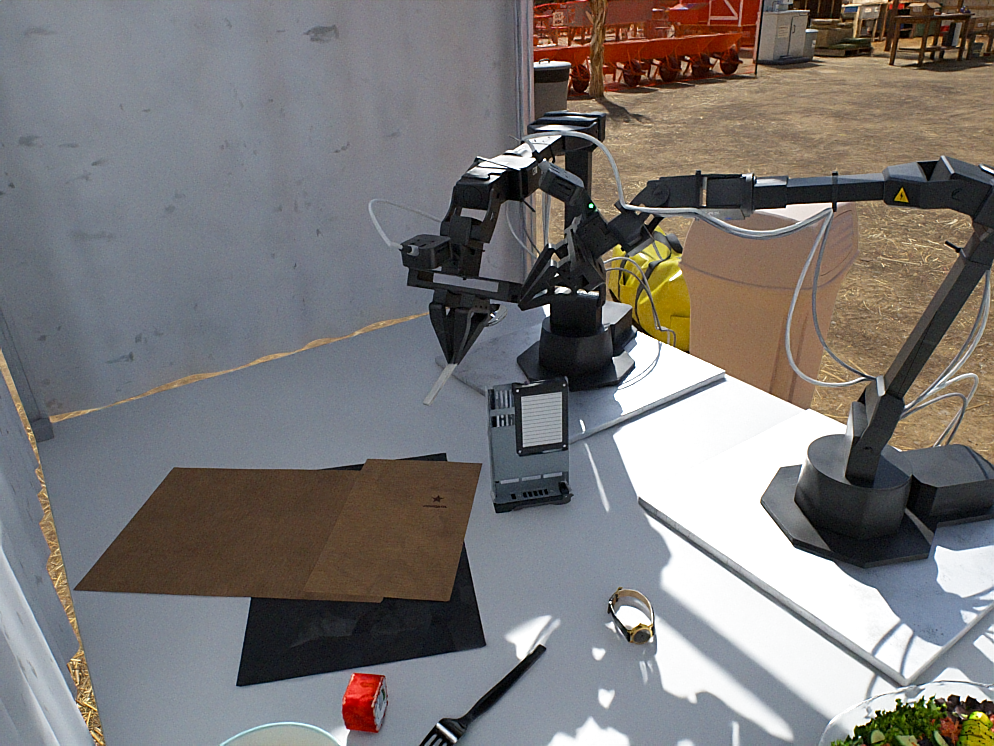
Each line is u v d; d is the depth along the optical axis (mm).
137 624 852
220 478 1108
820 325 2244
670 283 2899
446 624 834
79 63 1125
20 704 481
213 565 936
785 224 2007
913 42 17177
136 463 1155
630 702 734
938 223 4472
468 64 1508
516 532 973
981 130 7116
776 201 806
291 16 1278
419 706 740
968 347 2969
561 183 849
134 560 949
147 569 933
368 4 1349
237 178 1331
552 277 949
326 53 1326
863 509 883
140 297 1307
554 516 1000
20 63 1086
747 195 814
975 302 3374
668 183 849
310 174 1400
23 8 1061
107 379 1313
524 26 1491
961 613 800
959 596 822
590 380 1294
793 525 929
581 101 9910
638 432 1180
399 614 850
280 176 1360
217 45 1234
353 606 864
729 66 12130
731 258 2121
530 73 1539
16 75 1089
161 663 799
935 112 8146
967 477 928
